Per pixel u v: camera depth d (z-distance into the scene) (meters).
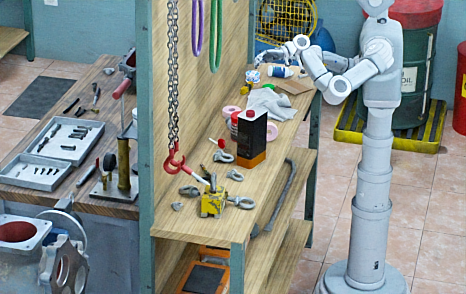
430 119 6.189
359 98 6.000
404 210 5.311
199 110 3.991
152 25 3.302
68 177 3.795
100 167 3.863
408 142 5.826
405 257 4.946
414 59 5.736
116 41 6.665
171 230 3.488
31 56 6.768
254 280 3.884
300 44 3.808
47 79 6.552
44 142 3.994
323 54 4.292
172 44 3.319
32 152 3.943
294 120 4.205
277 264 4.622
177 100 3.460
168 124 3.445
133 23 6.582
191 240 3.479
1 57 6.362
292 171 4.559
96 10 6.607
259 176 3.811
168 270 3.868
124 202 3.651
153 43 3.336
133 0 6.516
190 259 3.992
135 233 3.684
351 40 6.280
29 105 6.232
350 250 4.429
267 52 3.788
